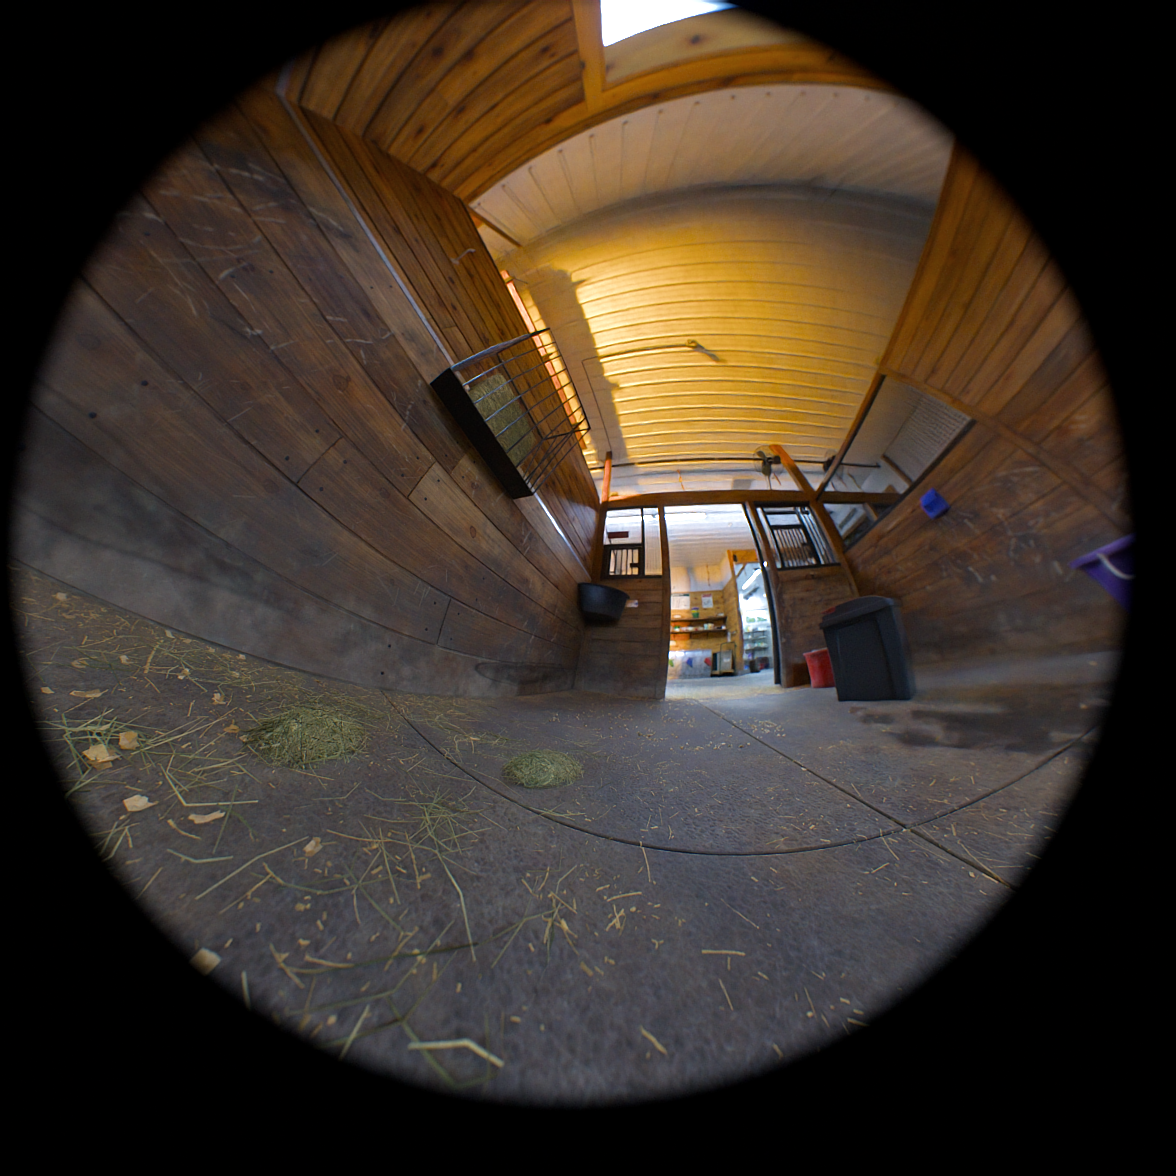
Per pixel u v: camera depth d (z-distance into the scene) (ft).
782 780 0.392
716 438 8.912
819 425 5.193
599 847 0.286
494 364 2.773
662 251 2.350
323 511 0.917
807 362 3.383
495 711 1.977
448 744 0.885
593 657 6.068
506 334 2.919
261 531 0.453
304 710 0.292
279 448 0.497
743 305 3.001
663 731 1.847
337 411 0.858
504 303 2.627
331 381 0.712
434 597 2.018
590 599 5.837
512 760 0.856
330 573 0.967
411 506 1.780
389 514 1.537
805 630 3.589
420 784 0.421
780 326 2.915
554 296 4.579
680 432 9.344
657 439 10.195
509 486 3.240
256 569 0.414
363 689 0.978
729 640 14.527
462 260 1.295
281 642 0.500
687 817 0.390
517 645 3.383
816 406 4.615
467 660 2.317
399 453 1.571
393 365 1.211
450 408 2.046
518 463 2.928
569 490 5.996
